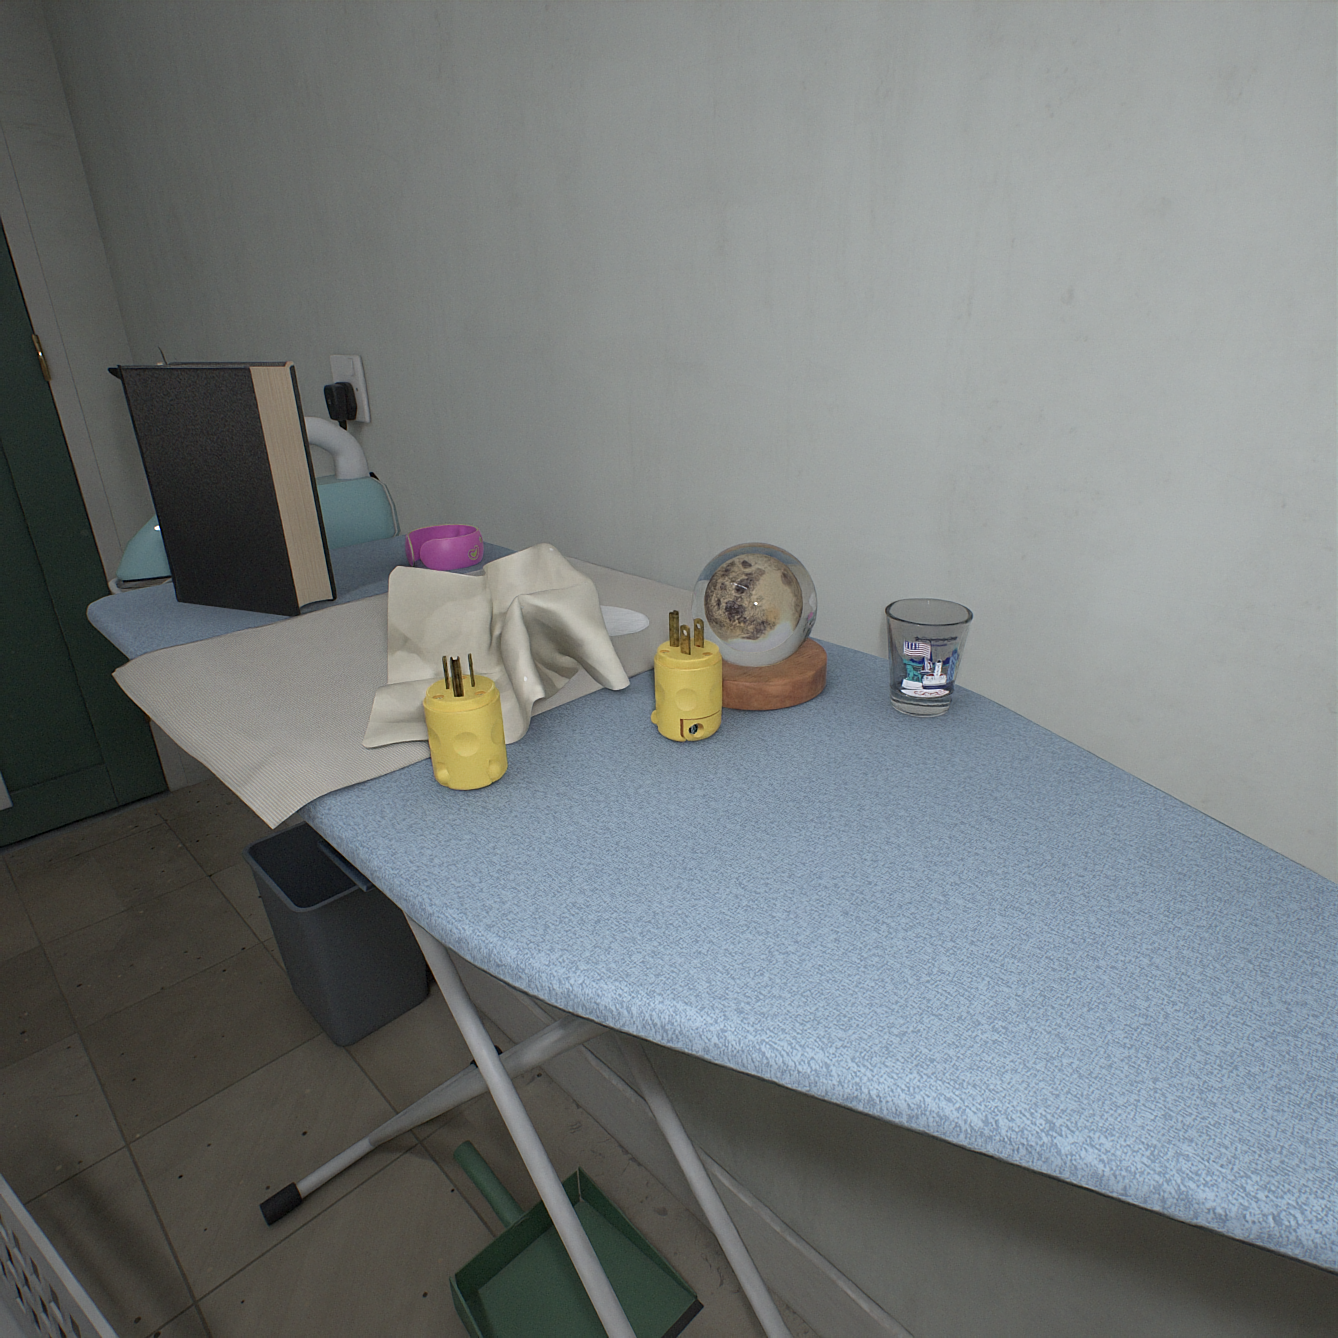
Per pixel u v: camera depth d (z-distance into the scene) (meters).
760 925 0.338
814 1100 0.888
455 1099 0.868
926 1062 0.275
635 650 0.609
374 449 1.174
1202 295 0.448
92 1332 0.788
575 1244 0.674
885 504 0.622
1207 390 0.459
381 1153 1.218
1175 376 0.468
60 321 1.772
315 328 1.196
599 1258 1.072
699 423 0.729
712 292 0.679
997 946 0.323
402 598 0.539
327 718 0.517
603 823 0.408
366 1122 1.266
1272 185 0.415
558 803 0.426
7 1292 1.013
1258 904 0.342
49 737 1.963
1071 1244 0.697
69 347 1.793
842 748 0.472
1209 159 0.430
